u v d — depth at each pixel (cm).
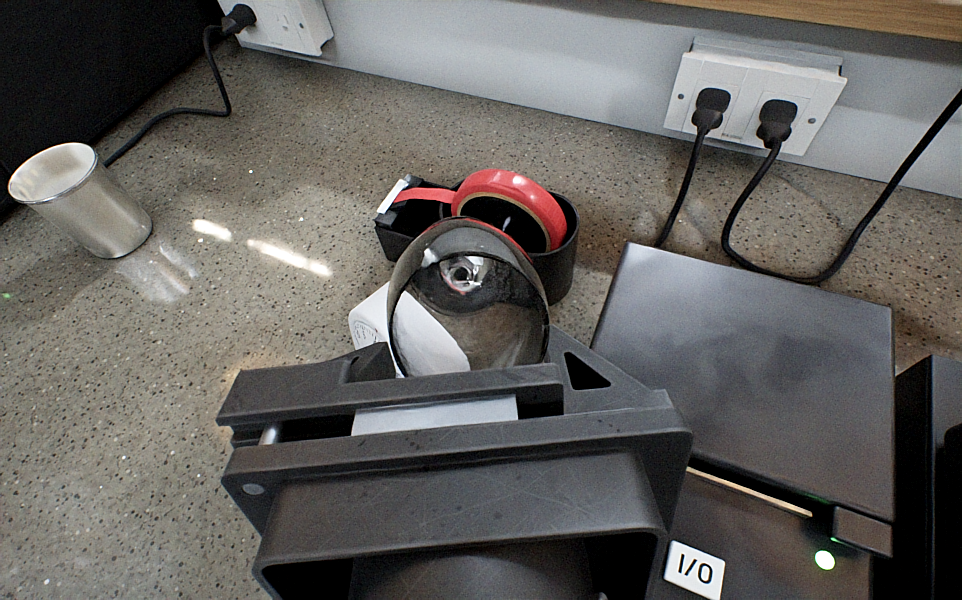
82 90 55.0
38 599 32.6
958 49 35.3
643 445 10.7
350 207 49.5
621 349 25.1
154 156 56.6
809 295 25.8
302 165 53.5
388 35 55.7
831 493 20.7
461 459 10.8
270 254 47.0
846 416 22.4
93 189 43.2
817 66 38.3
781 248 42.3
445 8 50.0
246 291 44.9
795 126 40.6
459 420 11.6
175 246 48.7
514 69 52.3
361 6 54.1
